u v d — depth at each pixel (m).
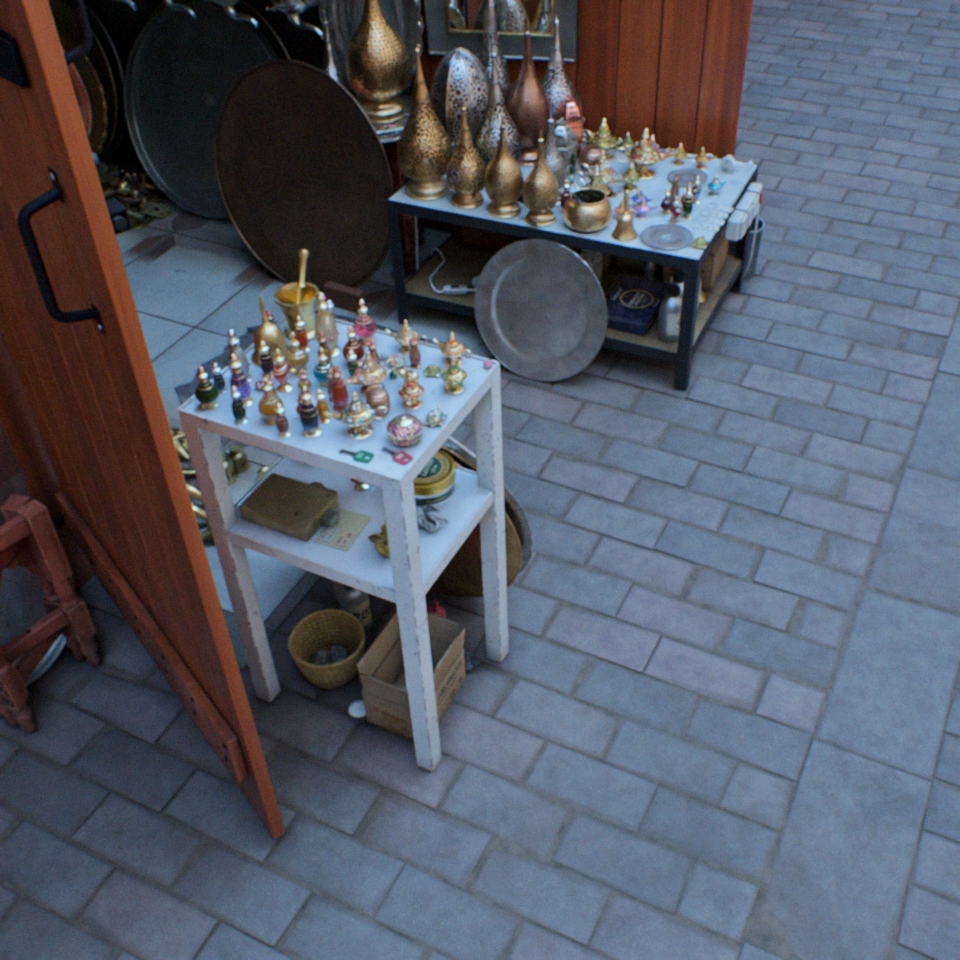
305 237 3.006
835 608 2.114
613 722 1.931
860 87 4.016
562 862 1.730
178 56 3.281
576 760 1.872
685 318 2.522
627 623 2.105
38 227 1.230
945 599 2.119
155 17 3.237
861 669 1.996
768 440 2.502
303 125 2.835
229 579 1.785
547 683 2.000
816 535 2.263
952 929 1.625
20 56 0.976
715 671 2.005
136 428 1.257
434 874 1.726
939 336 2.794
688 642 2.063
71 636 2.027
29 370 1.751
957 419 2.531
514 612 2.132
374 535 1.656
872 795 1.799
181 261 3.223
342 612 2.025
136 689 2.024
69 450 1.766
